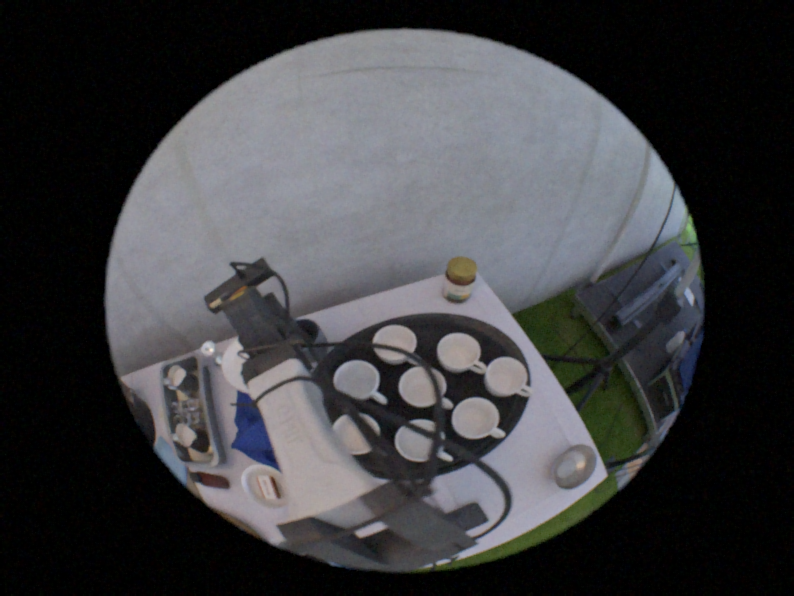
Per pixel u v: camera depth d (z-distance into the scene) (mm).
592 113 567
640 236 1591
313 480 137
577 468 435
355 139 509
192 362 569
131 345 608
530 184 797
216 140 363
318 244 702
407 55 354
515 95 497
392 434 524
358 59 336
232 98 296
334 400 204
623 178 930
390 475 126
